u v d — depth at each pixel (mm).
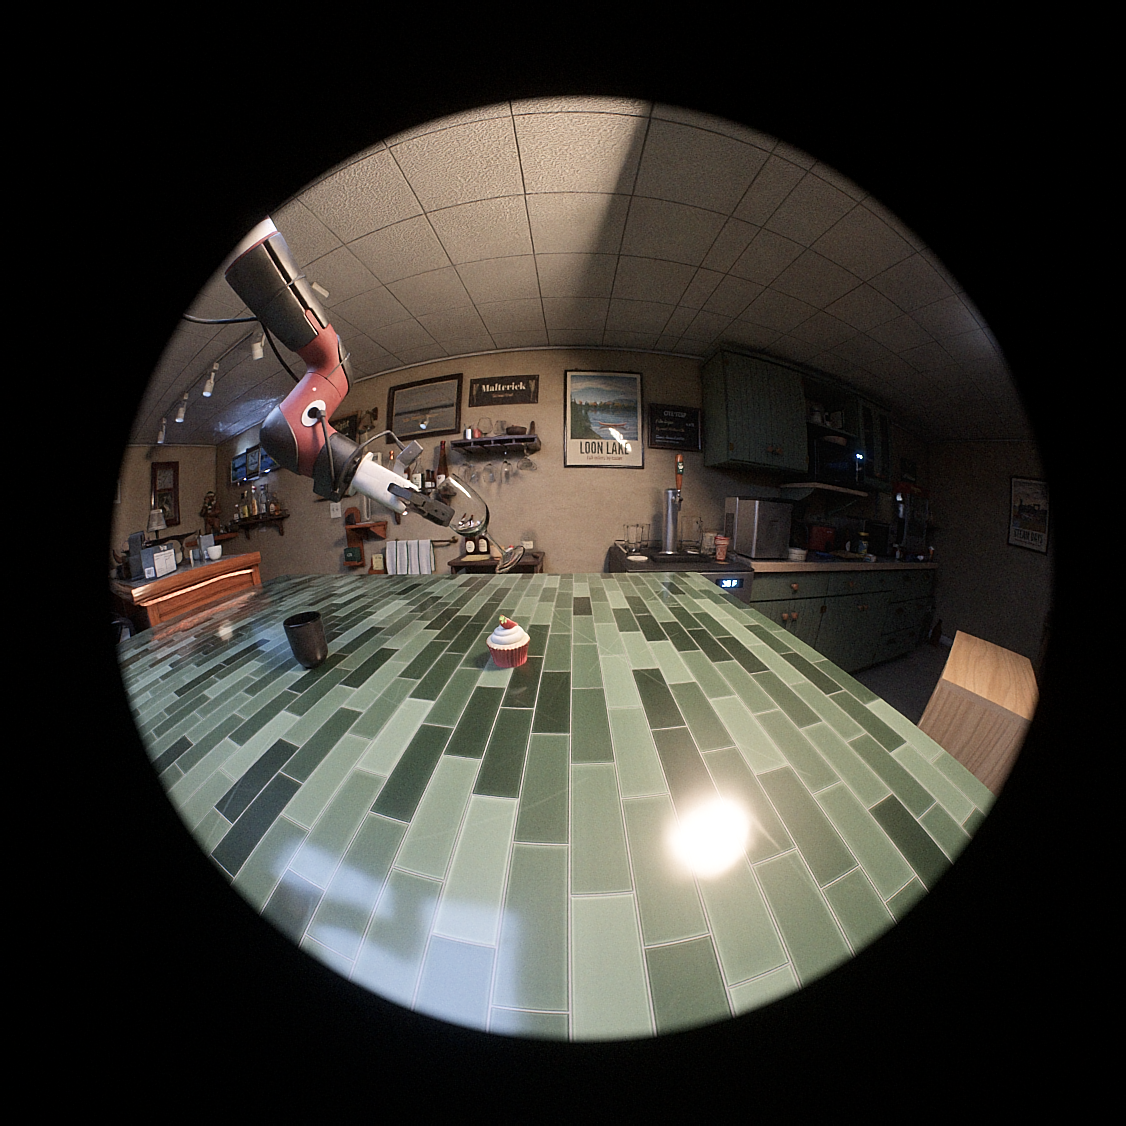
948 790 88
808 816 152
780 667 399
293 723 232
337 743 228
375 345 1160
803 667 388
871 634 1436
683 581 923
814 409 1503
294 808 130
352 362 1256
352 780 189
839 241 338
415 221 427
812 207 258
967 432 1012
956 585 1478
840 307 682
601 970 66
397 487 368
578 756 265
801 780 193
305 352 239
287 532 1728
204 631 361
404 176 226
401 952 55
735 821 171
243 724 190
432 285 808
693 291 918
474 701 348
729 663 430
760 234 474
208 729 146
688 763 246
